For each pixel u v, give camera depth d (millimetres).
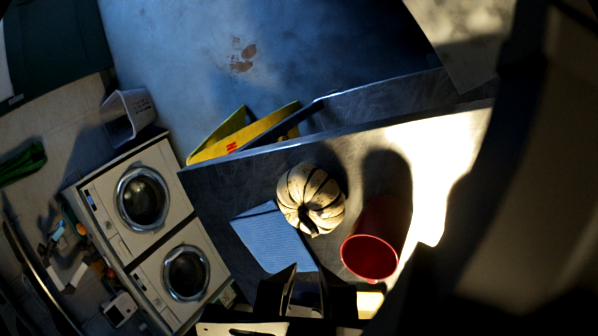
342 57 1262
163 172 2055
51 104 1731
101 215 1594
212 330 176
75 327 1414
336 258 537
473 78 387
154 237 1911
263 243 600
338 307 203
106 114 2131
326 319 192
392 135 384
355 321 189
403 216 392
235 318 190
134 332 2059
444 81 920
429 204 400
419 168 385
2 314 1042
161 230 1970
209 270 2212
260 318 189
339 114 1179
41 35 1493
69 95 1880
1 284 1058
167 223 2022
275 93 1513
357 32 1176
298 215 418
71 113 1900
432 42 395
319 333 172
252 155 521
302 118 1055
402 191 413
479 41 356
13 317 1127
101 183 1629
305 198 414
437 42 391
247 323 172
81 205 1426
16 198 1408
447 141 350
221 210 639
